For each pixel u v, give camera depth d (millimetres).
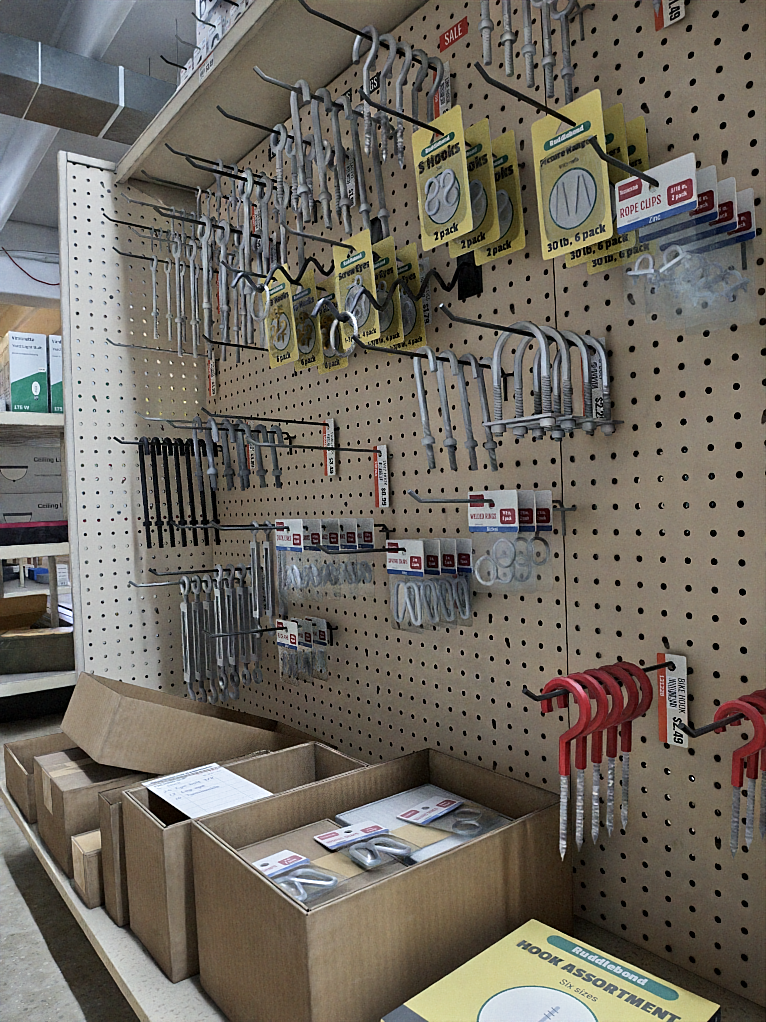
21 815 1083
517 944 592
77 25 3723
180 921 684
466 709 899
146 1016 638
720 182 538
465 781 800
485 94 831
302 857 659
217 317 1413
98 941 754
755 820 615
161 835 679
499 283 828
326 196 878
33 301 6743
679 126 644
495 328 632
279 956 543
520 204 754
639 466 695
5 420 1856
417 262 865
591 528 742
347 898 530
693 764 661
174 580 1422
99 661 1331
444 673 929
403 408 973
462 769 803
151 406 1396
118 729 915
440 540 853
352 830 716
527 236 792
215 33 1286
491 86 823
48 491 2328
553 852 674
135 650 1372
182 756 967
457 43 863
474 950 609
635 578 703
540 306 782
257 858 671
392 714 1019
